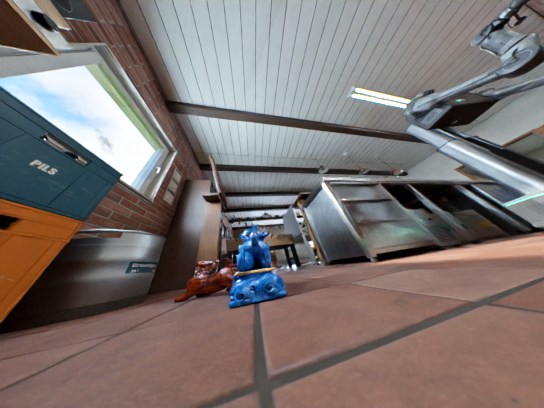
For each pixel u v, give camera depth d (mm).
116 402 73
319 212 1244
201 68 1474
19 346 208
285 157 2869
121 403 71
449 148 961
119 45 1051
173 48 1321
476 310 107
